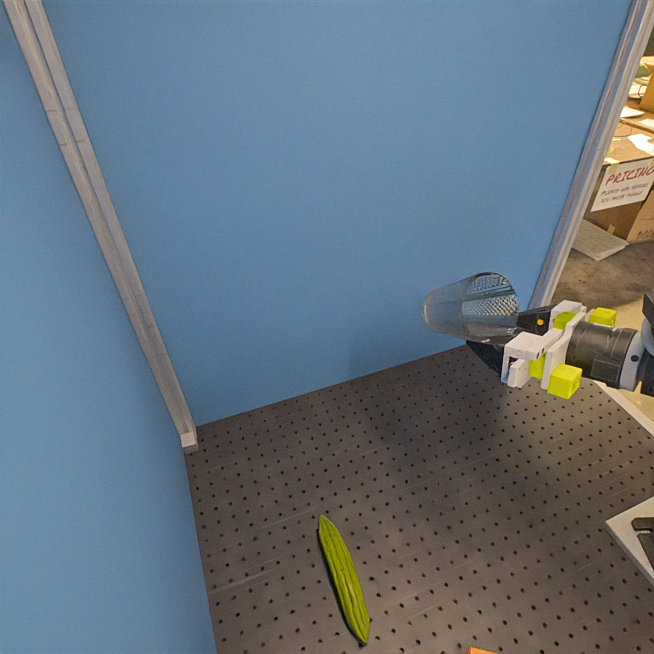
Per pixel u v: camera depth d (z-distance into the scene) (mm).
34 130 397
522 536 703
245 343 795
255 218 649
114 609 286
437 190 736
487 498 755
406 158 677
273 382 887
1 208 279
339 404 921
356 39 544
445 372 981
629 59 671
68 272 395
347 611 606
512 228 858
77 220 479
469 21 578
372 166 665
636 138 2116
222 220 633
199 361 783
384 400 926
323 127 600
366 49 556
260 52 516
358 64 564
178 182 577
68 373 326
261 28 501
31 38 415
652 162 1970
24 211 320
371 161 659
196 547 679
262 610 634
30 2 393
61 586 225
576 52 664
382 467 807
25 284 288
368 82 583
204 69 506
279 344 827
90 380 376
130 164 542
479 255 872
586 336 422
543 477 780
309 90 563
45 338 299
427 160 692
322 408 915
